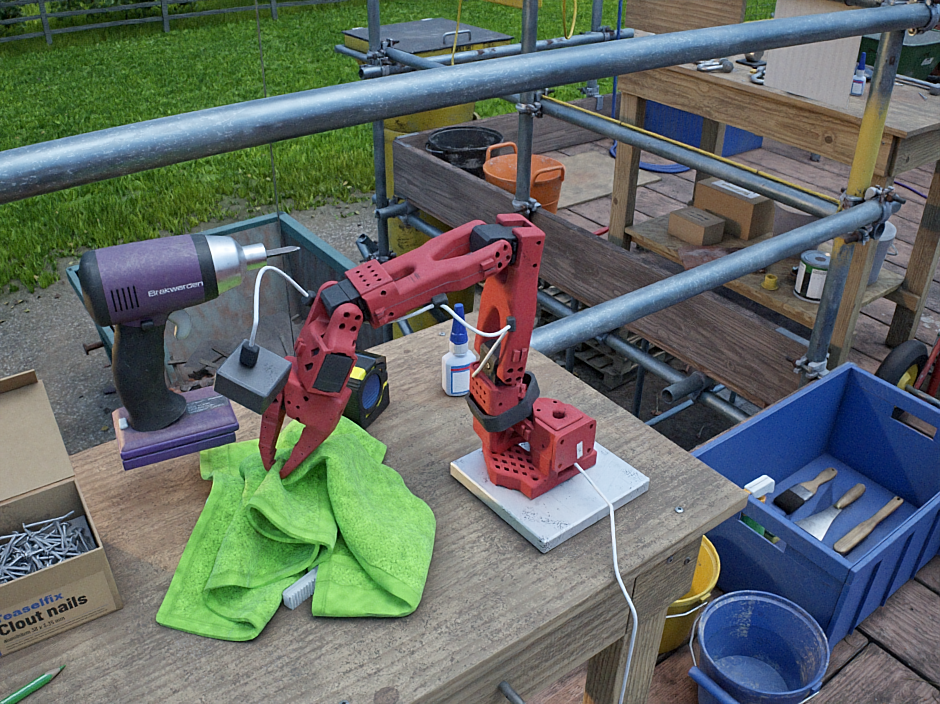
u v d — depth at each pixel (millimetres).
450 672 629
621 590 761
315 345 653
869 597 1577
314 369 645
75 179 769
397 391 950
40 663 625
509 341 718
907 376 2139
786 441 1904
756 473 1880
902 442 1890
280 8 21203
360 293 642
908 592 1707
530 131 2732
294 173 10708
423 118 3802
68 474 705
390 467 837
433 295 666
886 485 1962
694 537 770
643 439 877
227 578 657
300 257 6788
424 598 692
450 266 661
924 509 1525
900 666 1546
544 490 778
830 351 2256
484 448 817
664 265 3036
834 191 3710
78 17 21434
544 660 732
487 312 748
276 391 610
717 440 1709
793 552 1516
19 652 632
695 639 1616
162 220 9538
